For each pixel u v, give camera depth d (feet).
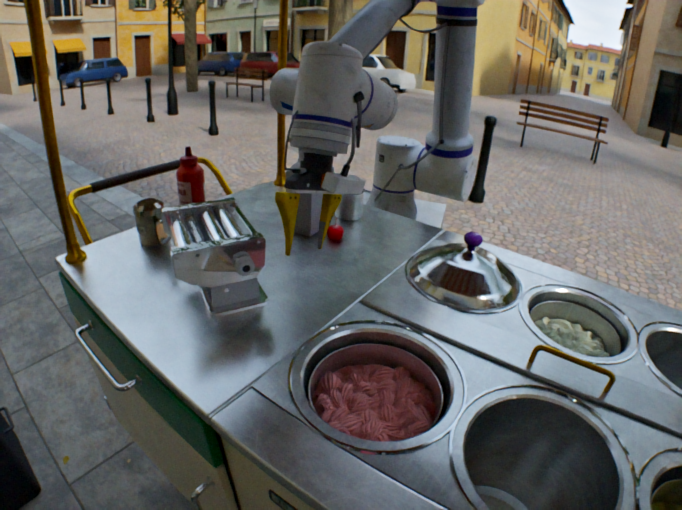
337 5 22.888
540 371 1.753
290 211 1.897
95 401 4.661
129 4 67.959
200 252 1.835
